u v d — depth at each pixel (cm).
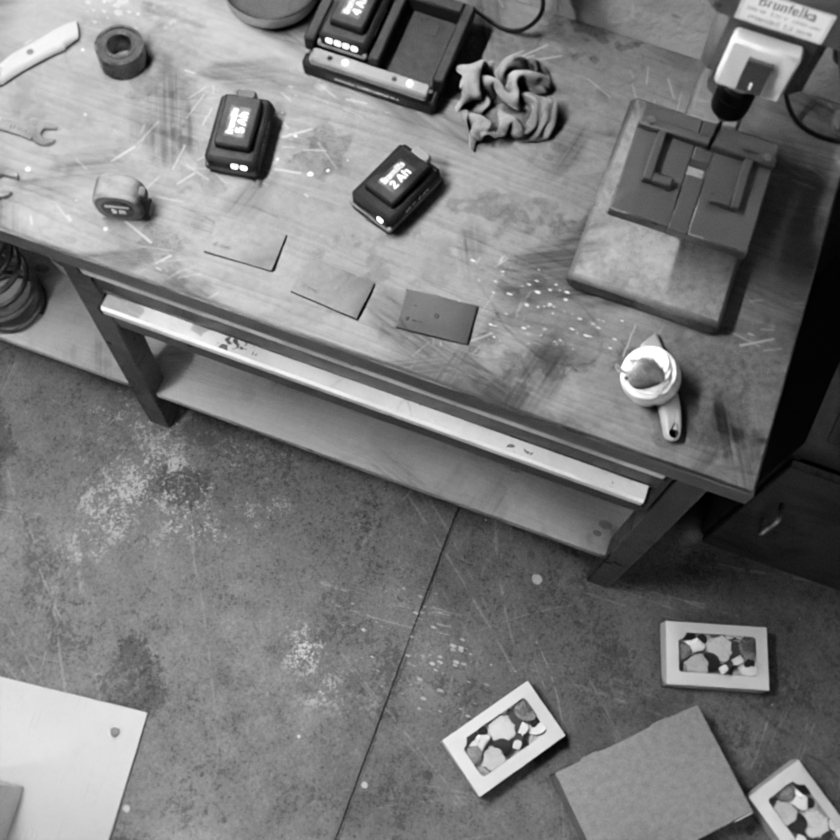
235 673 226.9
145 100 166.5
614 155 162.2
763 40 110.8
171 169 162.7
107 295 176.5
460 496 221.2
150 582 232.5
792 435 183.3
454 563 236.0
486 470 223.2
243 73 168.6
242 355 173.8
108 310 175.9
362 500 239.9
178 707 224.3
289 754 221.9
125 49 169.2
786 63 111.1
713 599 235.2
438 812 219.2
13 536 234.8
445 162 164.6
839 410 172.2
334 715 224.7
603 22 173.3
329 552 235.9
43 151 163.0
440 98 167.2
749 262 160.6
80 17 171.1
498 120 166.4
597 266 155.7
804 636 233.2
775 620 234.1
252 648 228.7
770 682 229.8
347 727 224.0
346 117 166.6
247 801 218.7
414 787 220.6
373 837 217.3
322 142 165.0
